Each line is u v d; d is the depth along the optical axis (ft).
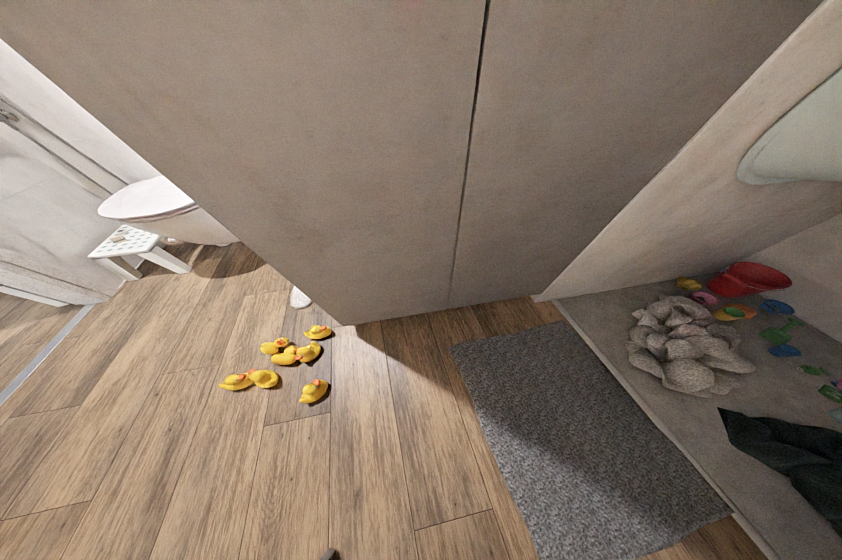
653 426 2.188
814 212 2.411
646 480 1.921
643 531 1.722
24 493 1.926
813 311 2.916
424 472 1.988
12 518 1.824
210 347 2.844
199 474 1.998
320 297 2.001
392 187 1.165
